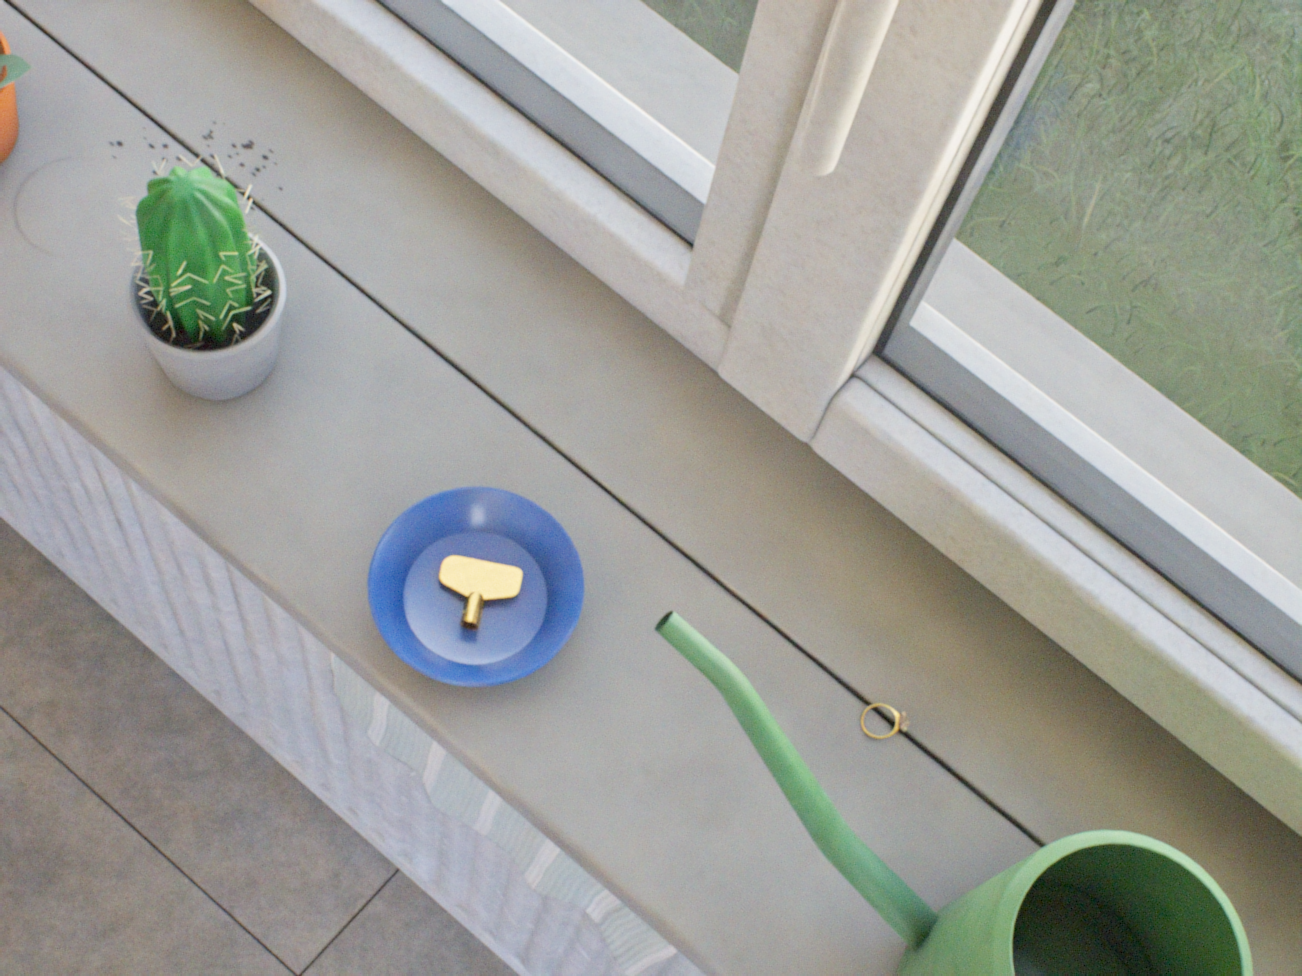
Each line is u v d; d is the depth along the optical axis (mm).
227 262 907
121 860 1843
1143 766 994
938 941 869
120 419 1006
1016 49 711
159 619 1634
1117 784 988
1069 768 989
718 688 791
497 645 975
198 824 1865
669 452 1034
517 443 1026
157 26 1104
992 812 975
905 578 1020
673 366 1055
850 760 977
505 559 994
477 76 1045
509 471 1019
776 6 776
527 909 1471
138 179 1063
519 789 952
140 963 1807
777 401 980
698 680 985
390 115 1098
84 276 1036
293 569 984
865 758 978
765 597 1007
